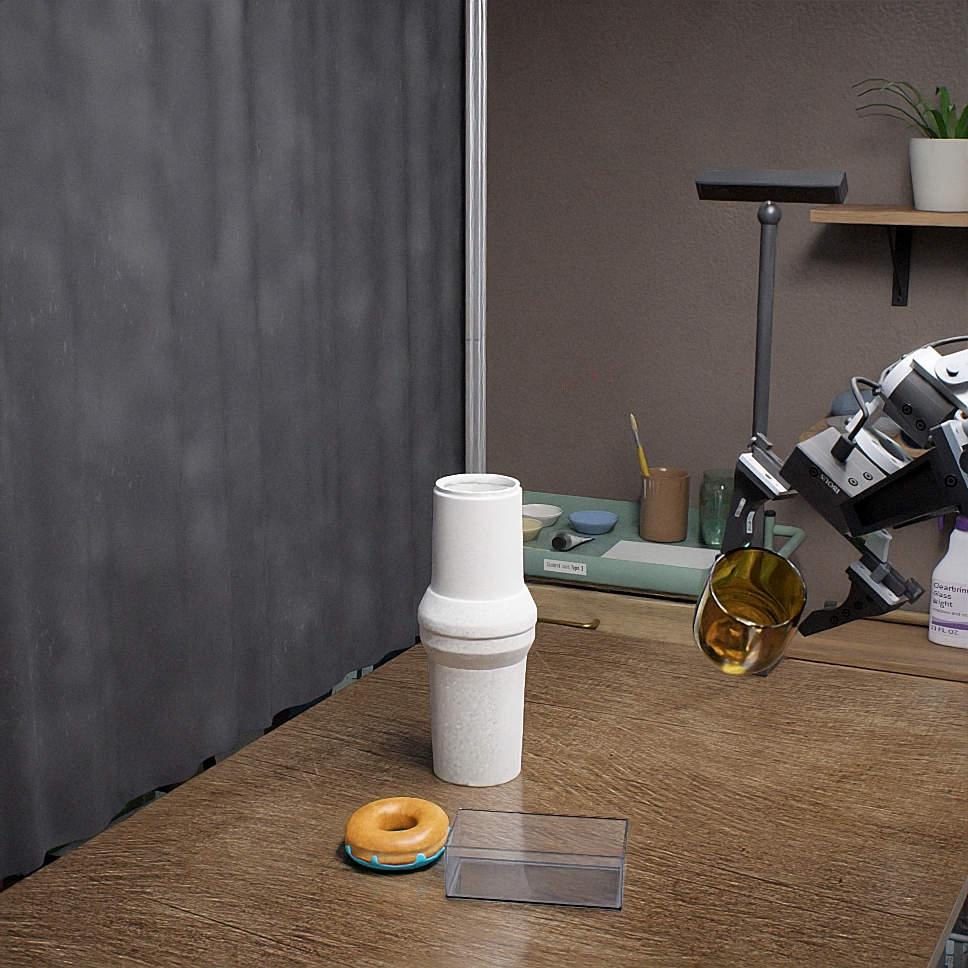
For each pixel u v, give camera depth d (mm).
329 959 1261
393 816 1454
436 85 1935
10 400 1330
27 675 1374
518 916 1329
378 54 1802
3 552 1335
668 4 2636
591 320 2807
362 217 1801
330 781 1596
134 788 1553
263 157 1632
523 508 2825
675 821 1508
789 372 2683
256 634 1704
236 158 1583
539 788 1581
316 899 1357
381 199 1842
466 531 1524
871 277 2595
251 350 1636
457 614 1535
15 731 1372
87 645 1439
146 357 1483
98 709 1465
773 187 1785
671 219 2710
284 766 1632
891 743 1697
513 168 2807
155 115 1455
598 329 2805
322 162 1725
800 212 2619
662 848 1453
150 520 1518
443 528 1538
